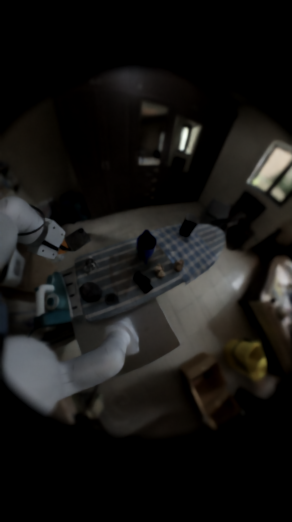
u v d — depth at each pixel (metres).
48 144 0.723
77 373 0.102
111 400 0.486
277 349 0.463
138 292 0.430
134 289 0.436
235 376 0.588
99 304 0.385
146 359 0.306
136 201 1.983
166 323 0.398
